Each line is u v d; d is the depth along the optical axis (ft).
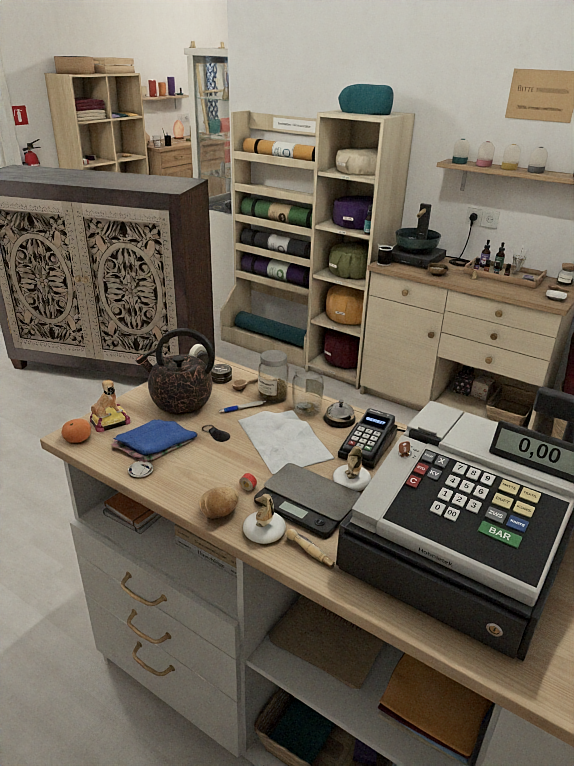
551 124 9.088
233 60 11.755
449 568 3.316
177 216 9.655
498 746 3.321
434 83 9.806
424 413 4.133
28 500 8.694
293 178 12.058
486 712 4.237
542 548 3.241
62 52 17.051
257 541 3.892
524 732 3.161
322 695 4.472
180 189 9.778
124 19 18.377
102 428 4.989
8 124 16.346
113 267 10.450
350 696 4.471
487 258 10.075
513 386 10.824
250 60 11.544
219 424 5.143
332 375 12.089
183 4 20.047
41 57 16.591
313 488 4.320
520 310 9.090
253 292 13.908
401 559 3.418
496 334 9.452
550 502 3.447
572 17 8.413
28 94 16.604
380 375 11.069
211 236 14.301
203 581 4.773
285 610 5.100
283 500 4.223
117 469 4.570
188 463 4.657
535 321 9.027
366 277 10.604
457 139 9.954
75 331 11.320
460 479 3.645
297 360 12.467
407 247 10.190
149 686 5.845
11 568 7.575
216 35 21.681
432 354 10.265
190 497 4.310
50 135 17.516
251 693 5.031
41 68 16.686
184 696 5.466
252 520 4.019
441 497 3.553
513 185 9.746
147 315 10.754
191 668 5.147
